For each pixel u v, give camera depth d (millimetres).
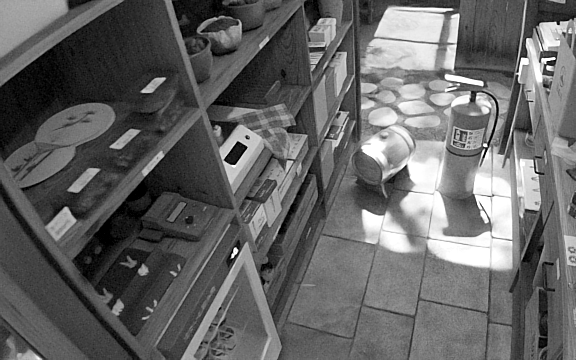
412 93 3382
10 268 581
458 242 2202
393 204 2469
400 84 3518
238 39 1239
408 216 2382
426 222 2331
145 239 1251
